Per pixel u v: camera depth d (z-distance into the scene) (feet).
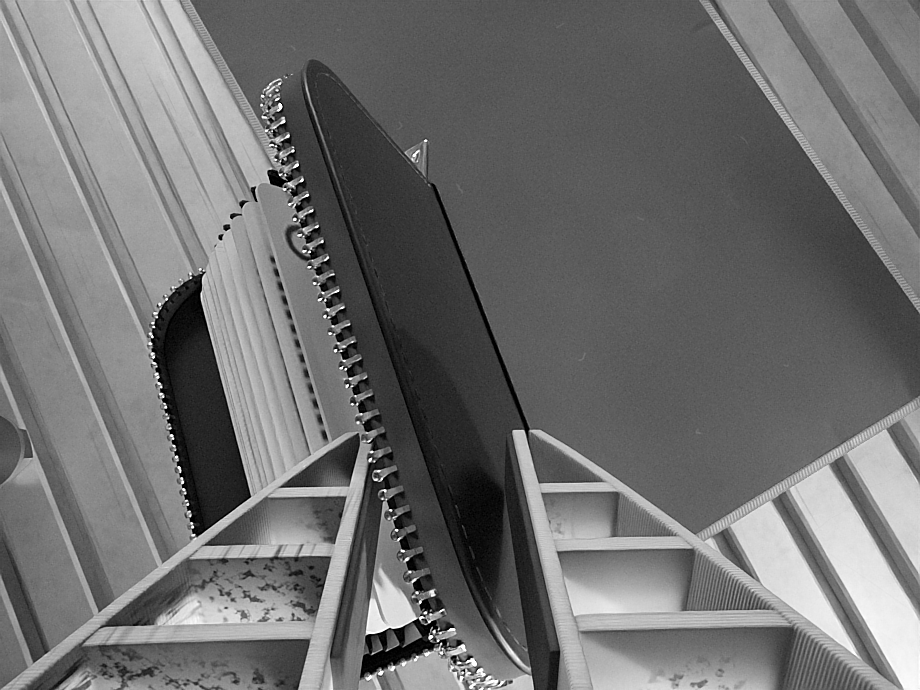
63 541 0.954
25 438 0.967
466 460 0.316
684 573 0.256
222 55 1.071
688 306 1.012
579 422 0.981
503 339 1.000
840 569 0.961
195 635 0.208
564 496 0.289
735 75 1.076
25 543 0.953
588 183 1.043
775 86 1.085
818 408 0.988
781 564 0.961
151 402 0.988
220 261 0.445
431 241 0.449
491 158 1.048
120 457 0.985
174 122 1.062
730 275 1.021
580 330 1.004
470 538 0.279
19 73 1.073
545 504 0.290
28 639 0.944
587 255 1.023
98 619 0.213
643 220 1.034
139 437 0.980
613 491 0.289
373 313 0.299
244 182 1.089
